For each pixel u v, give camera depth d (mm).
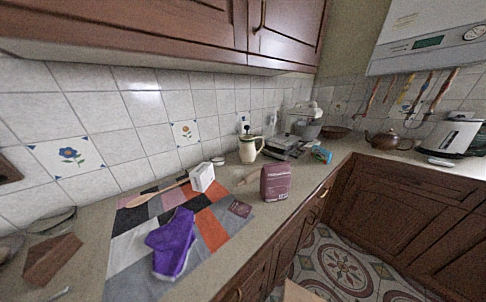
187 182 657
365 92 1138
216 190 587
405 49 745
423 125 958
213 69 636
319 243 1166
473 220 614
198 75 651
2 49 296
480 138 708
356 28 1068
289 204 490
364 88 1136
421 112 948
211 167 626
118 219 471
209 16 330
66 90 415
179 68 574
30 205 446
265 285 635
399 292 860
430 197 694
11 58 344
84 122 462
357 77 1148
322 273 973
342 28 1130
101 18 222
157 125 609
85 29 218
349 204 1029
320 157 780
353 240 1147
